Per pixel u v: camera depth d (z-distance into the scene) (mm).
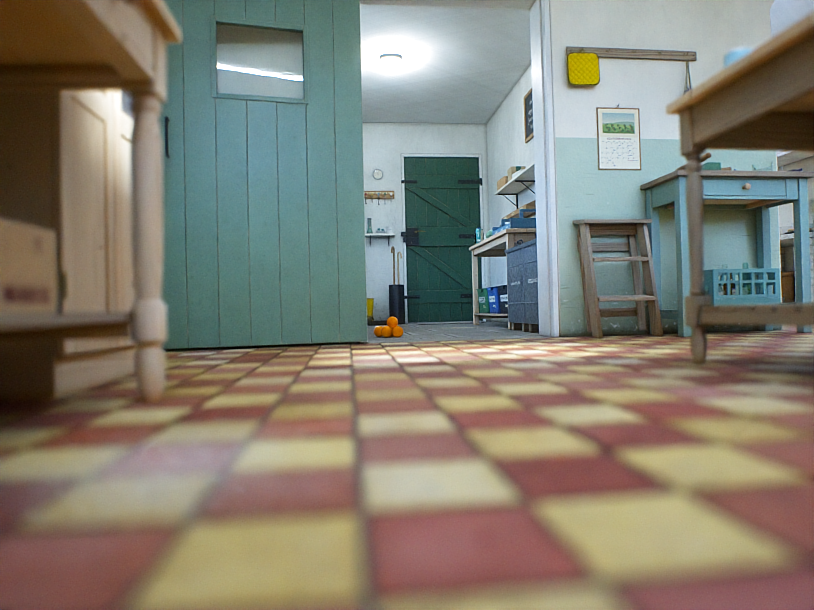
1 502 540
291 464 665
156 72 1135
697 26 3223
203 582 374
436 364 1795
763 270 2923
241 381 1474
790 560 381
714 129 1489
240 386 1371
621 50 3155
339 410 1017
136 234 1135
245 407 1068
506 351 2237
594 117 3152
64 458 709
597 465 627
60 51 1033
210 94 2747
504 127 5954
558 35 3133
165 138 2641
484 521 472
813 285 4846
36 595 358
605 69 3161
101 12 881
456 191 6697
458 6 3314
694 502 501
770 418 842
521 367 1646
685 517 467
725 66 1516
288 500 537
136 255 1136
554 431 803
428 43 4612
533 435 782
